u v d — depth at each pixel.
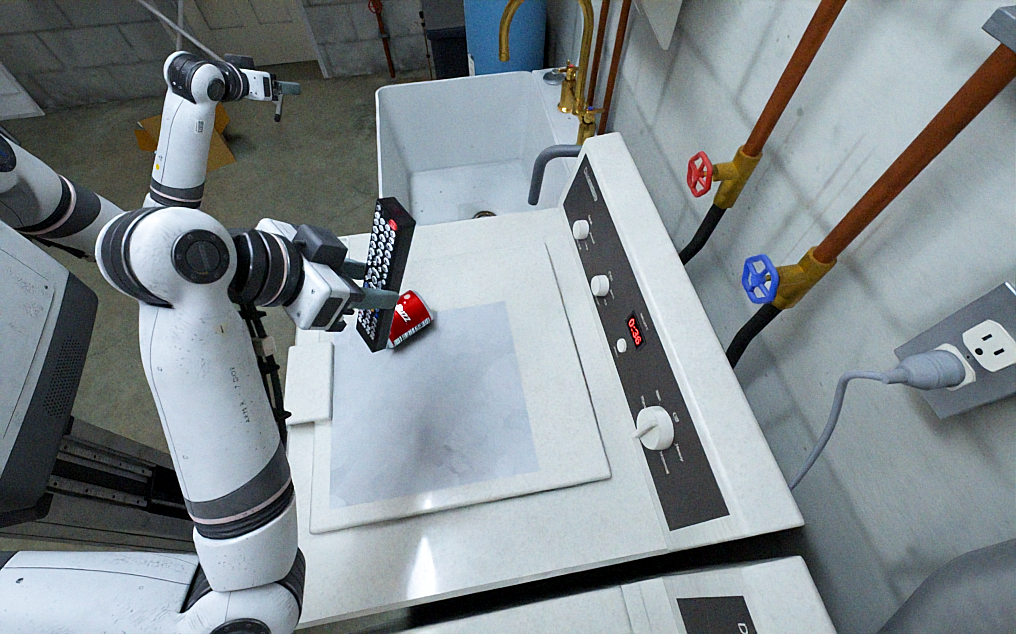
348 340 0.788
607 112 1.127
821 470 0.604
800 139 0.553
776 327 0.649
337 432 0.704
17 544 1.462
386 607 0.601
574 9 1.308
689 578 0.554
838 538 0.592
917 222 0.428
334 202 2.253
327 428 0.707
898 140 0.434
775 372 0.667
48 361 0.505
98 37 2.423
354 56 2.733
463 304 0.826
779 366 0.656
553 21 1.541
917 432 0.460
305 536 0.643
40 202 0.570
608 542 0.636
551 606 0.597
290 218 2.199
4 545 1.461
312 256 0.390
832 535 0.602
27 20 2.308
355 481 0.665
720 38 0.674
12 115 2.606
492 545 0.635
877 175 0.460
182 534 0.946
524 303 0.826
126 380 1.759
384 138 1.253
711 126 0.731
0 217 0.575
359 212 2.216
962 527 0.430
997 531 0.400
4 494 0.439
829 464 0.588
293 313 0.385
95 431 0.784
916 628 0.383
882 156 0.452
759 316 0.609
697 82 0.751
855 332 0.516
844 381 0.402
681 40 0.779
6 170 0.519
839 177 0.506
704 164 0.596
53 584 0.336
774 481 0.513
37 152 2.470
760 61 0.600
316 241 0.389
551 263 0.877
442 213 1.462
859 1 0.451
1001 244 0.364
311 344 0.767
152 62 2.570
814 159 0.536
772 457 0.527
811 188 0.547
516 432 0.701
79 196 0.627
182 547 1.027
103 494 0.782
